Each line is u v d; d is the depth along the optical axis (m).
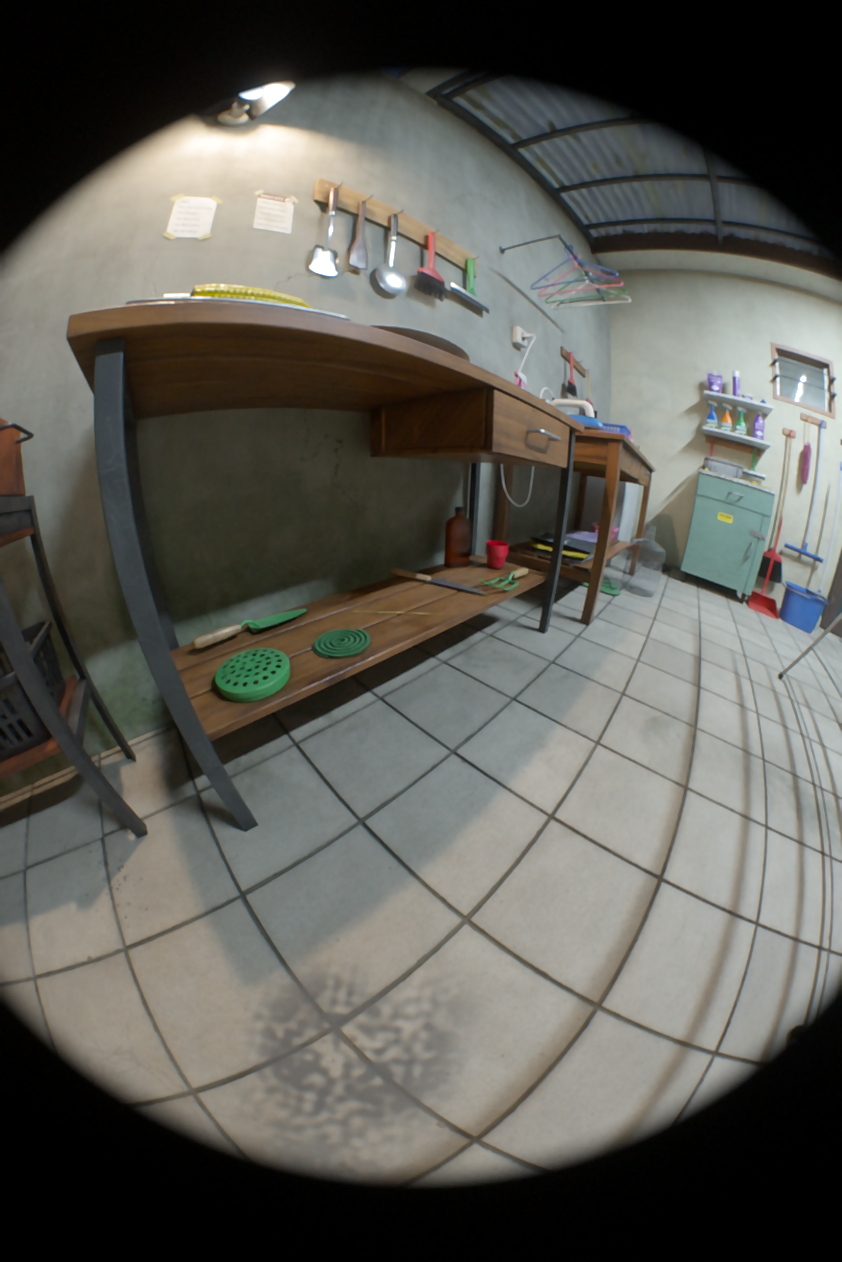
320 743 0.668
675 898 0.301
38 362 0.178
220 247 0.297
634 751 0.618
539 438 0.650
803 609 1.163
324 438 0.728
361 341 0.299
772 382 0.981
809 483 1.075
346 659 0.583
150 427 0.431
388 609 0.784
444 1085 0.117
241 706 0.452
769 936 0.149
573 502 2.029
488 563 1.105
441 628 0.714
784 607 1.315
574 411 1.651
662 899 0.308
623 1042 0.122
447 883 0.401
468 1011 0.217
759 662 0.911
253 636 0.653
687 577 2.023
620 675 0.893
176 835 0.411
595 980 0.225
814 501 1.065
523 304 0.997
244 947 0.271
